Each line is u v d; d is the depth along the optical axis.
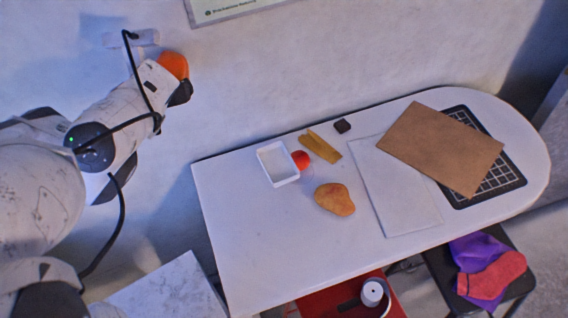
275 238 1.005
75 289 0.314
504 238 1.248
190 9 0.800
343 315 1.150
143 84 0.647
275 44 0.947
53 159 0.392
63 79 0.832
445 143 1.128
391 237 0.988
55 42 0.766
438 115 1.186
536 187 1.039
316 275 0.946
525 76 1.416
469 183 1.051
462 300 1.151
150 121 0.642
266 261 0.973
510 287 1.163
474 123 1.165
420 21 1.043
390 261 0.977
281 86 1.058
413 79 1.219
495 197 1.031
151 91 0.649
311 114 1.187
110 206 1.204
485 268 1.191
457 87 1.253
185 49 0.876
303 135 1.168
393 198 1.043
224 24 0.860
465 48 1.188
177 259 0.989
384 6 0.966
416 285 1.826
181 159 1.148
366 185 1.070
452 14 1.062
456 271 1.200
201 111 1.032
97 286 1.555
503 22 1.154
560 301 1.743
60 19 0.736
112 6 0.750
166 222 1.370
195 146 1.126
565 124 1.346
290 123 1.187
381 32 1.028
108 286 1.584
